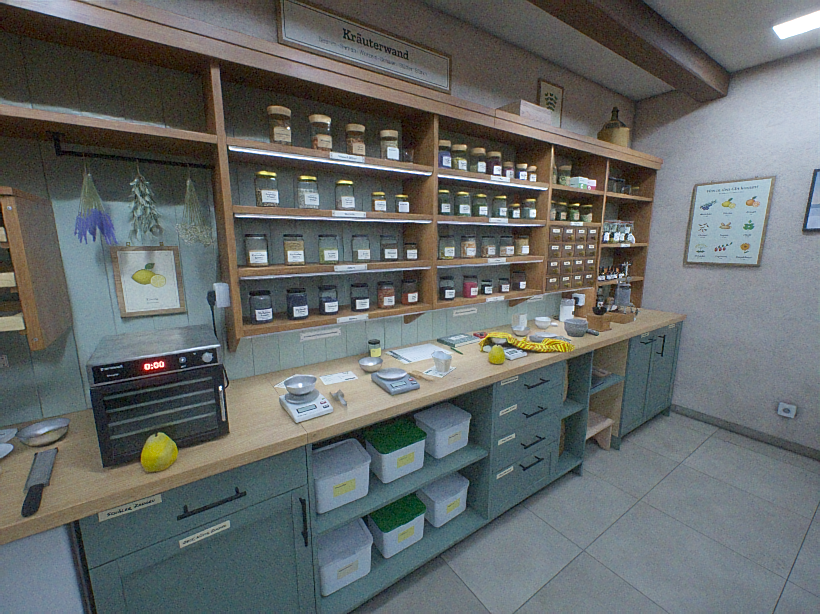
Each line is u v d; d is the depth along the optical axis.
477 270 2.282
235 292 1.244
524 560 1.670
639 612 1.436
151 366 0.947
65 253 1.178
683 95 2.819
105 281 1.247
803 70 2.293
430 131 1.638
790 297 2.448
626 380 2.444
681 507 1.998
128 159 1.126
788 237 2.426
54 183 1.140
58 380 1.215
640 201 2.935
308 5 1.486
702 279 2.842
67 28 1.022
